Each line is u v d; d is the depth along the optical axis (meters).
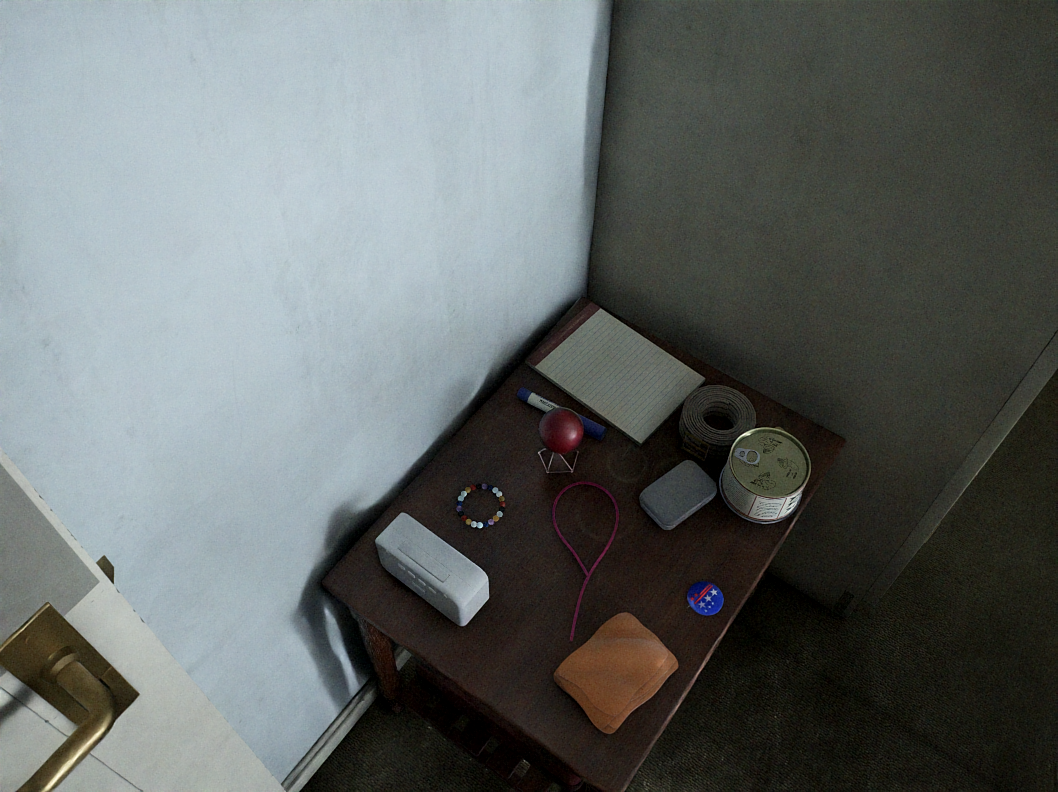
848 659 1.666
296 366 0.936
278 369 0.913
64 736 0.644
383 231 0.945
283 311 0.873
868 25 0.933
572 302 1.488
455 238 1.074
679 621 1.159
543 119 1.106
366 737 1.586
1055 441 1.928
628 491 1.262
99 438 0.753
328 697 1.463
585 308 1.430
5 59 0.532
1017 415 1.152
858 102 0.998
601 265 1.447
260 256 0.807
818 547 1.607
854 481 1.430
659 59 1.117
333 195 0.849
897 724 1.601
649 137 1.211
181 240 0.720
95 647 0.623
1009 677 1.648
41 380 0.673
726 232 1.242
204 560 0.972
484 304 1.225
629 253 1.389
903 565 1.497
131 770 0.745
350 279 0.939
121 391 0.747
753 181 1.157
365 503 1.226
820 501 1.516
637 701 1.093
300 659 1.302
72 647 0.594
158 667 0.702
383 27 0.790
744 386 1.360
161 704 0.733
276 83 0.720
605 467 1.282
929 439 1.273
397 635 1.147
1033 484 1.870
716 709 1.616
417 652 1.136
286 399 0.951
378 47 0.798
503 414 1.330
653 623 1.157
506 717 1.092
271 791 1.025
